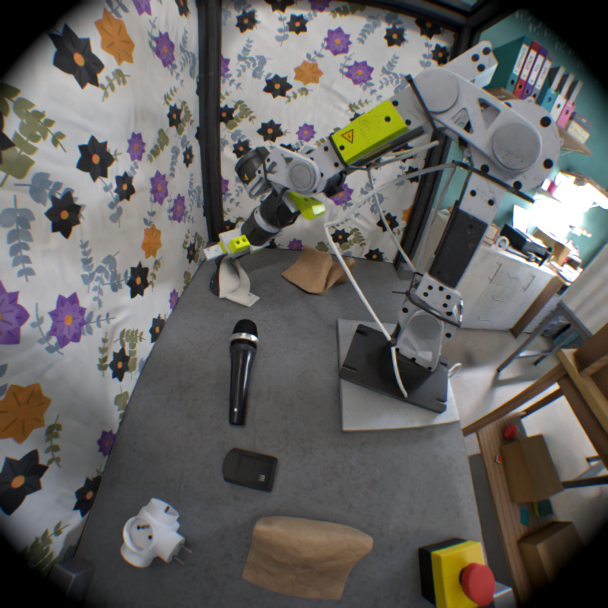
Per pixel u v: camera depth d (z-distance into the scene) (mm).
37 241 119
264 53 280
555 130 75
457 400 1114
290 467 262
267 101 366
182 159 361
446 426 307
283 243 645
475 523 176
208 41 236
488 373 1257
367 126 172
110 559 117
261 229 357
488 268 1125
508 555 342
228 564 150
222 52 271
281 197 298
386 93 329
